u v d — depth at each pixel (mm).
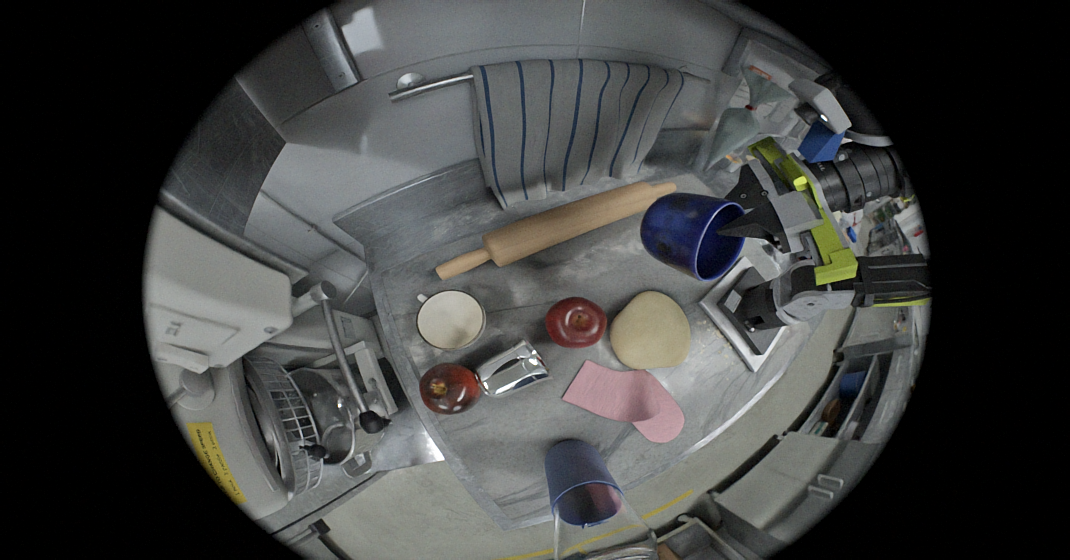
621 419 274
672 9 101
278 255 64
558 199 440
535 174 384
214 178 57
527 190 424
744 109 271
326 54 73
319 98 130
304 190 236
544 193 433
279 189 203
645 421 272
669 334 283
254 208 193
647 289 349
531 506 224
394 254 393
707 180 489
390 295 341
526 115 251
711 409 276
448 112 248
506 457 257
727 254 188
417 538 678
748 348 299
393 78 160
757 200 152
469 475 249
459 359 308
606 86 228
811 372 1068
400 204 359
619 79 216
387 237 408
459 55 164
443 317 318
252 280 50
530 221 309
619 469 248
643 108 282
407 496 829
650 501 834
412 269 358
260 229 230
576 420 279
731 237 182
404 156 289
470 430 271
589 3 107
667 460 249
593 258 367
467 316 323
